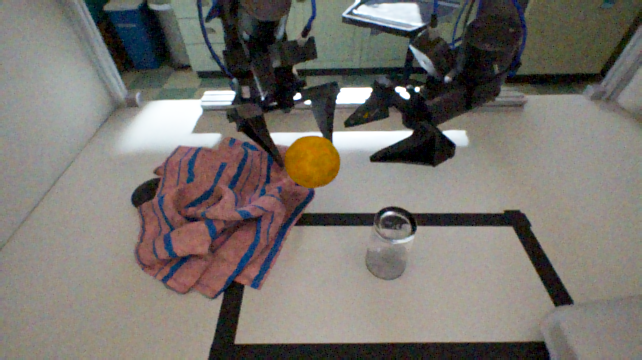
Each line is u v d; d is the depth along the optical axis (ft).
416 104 1.439
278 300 1.431
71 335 1.344
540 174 1.955
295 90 1.496
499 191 1.864
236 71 2.174
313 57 1.186
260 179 1.945
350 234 1.674
